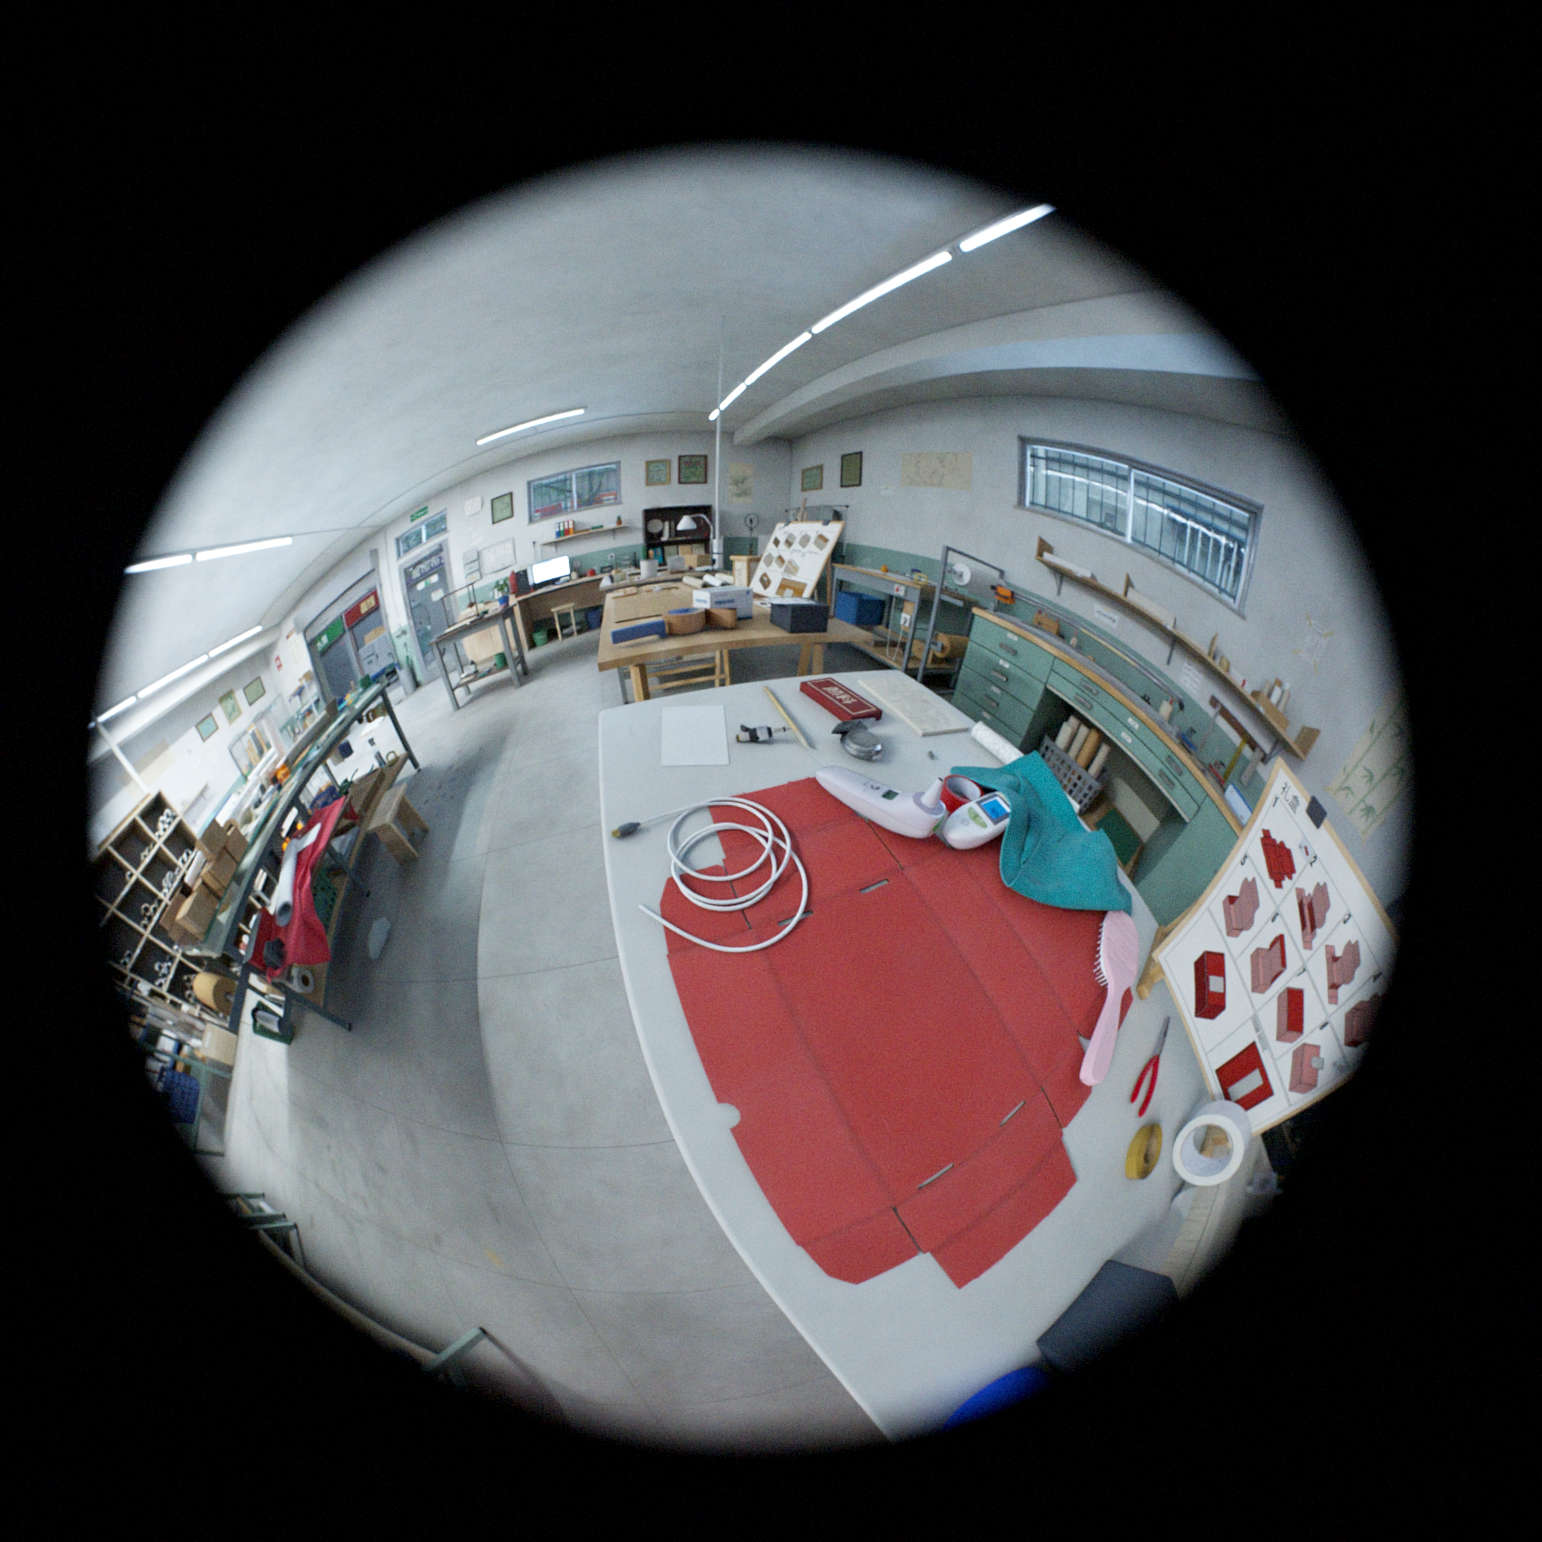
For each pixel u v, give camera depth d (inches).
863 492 95.55
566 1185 12.52
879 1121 5.49
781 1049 7.42
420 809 52.56
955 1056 6.60
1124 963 6.07
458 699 97.92
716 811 14.05
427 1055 18.72
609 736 18.48
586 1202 11.31
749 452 114.65
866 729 18.73
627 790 15.09
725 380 45.72
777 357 29.06
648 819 13.42
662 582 64.97
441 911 36.25
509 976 31.73
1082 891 8.87
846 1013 8.14
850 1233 2.48
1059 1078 4.62
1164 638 22.95
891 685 23.98
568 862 46.16
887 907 10.75
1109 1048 3.87
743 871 11.89
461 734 76.21
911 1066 6.65
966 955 9.11
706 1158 4.90
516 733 74.13
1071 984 7.21
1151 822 37.56
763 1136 5.44
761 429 85.18
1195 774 15.23
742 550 159.80
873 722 18.17
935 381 24.97
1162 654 25.29
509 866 44.55
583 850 48.01
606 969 34.83
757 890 11.10
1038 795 14.67
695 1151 5.05
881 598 116.79
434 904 36.82
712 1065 7.03
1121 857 35.13
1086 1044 5.14
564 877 44.13
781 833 13.24
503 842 48.00
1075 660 35.81
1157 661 27.53
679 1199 14.25
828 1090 6.43
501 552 106.30
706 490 127.17
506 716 81.86
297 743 16.31
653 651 25.98
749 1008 8.34
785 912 10.72
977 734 18.67
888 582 78.48
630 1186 14.68
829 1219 3.05
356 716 34.34
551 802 55.55
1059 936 8.87
